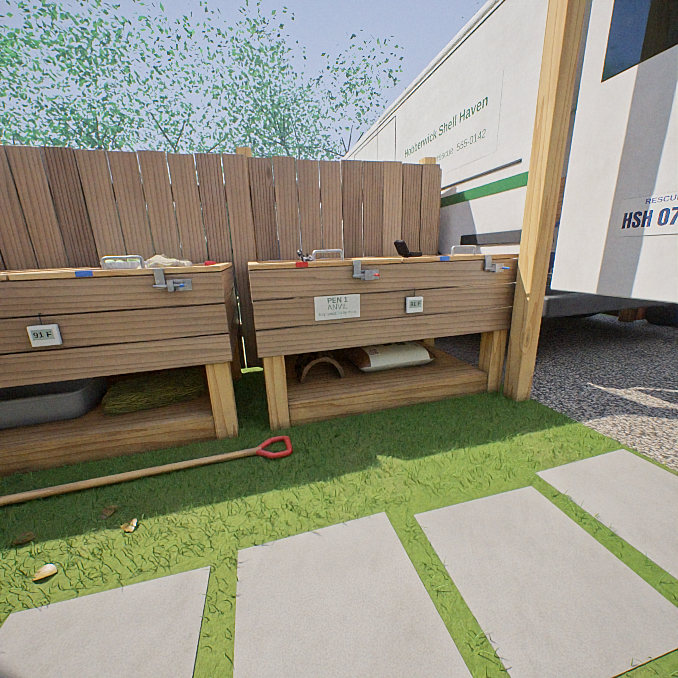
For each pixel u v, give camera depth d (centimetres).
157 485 108.7
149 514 96.4
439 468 112.3
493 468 111.3
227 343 122.8
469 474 108.7
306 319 129.2
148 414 134.9
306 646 62.2
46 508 100.2
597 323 312.6
